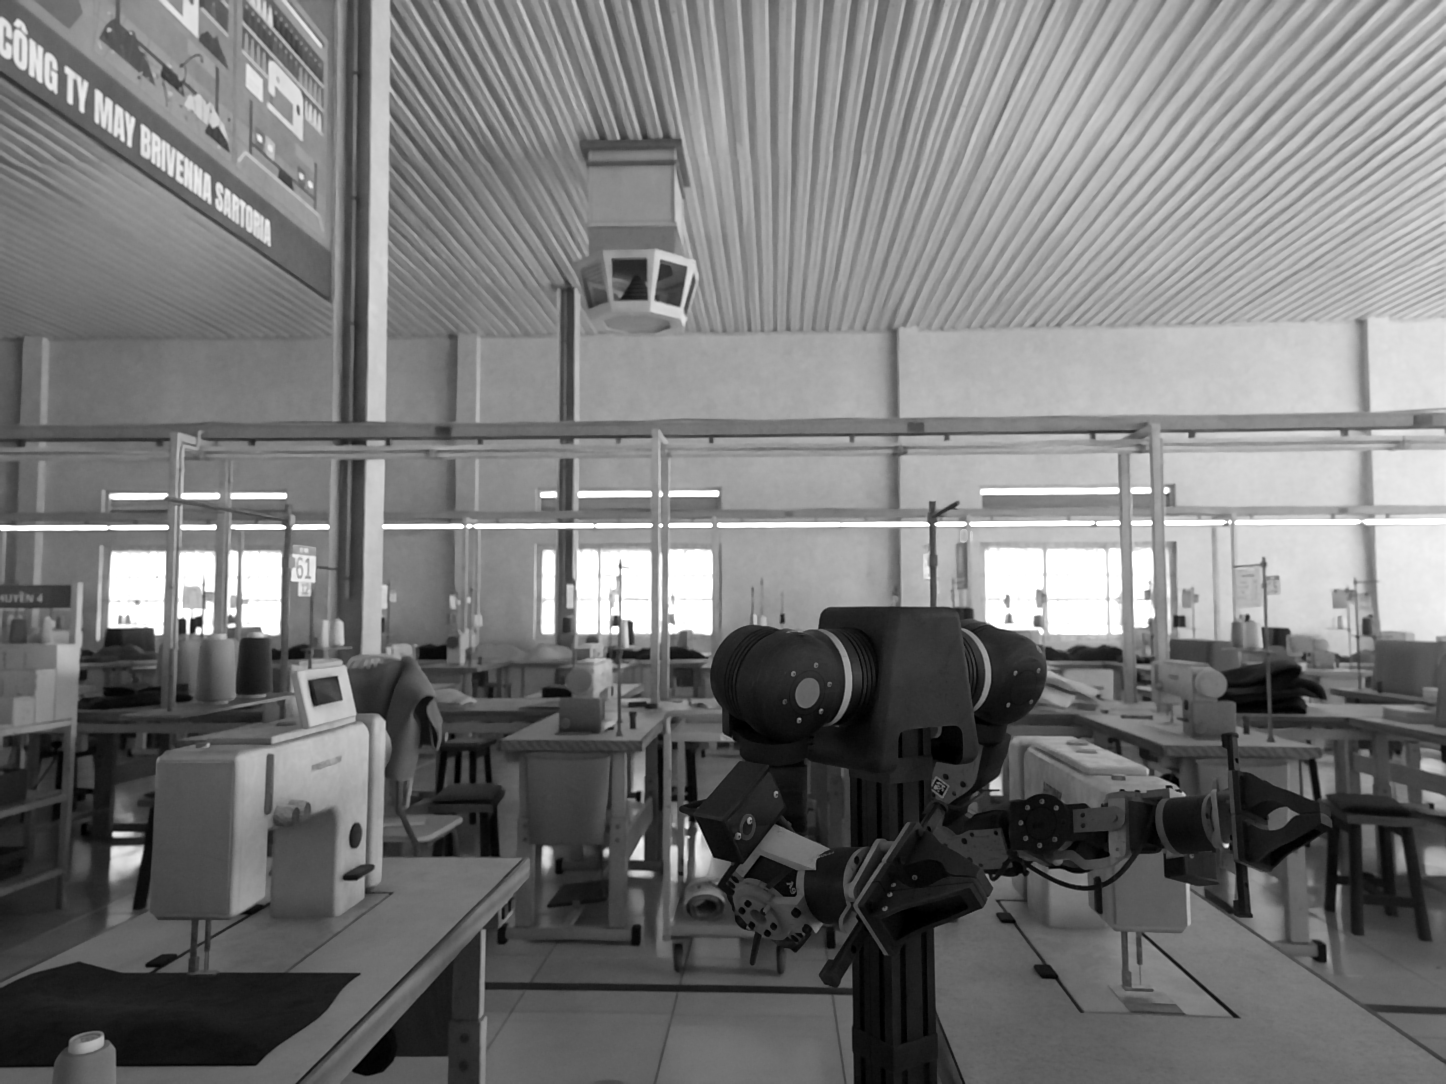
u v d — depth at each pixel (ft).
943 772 3.929
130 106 12.824
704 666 28.936
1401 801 22.386
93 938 5.169
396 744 11.219
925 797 3.529
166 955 4.836
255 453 17.911
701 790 23.203
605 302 27.837
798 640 3.172
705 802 2.646
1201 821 3.322
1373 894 13.499
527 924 12.636
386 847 17.795
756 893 2.642
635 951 12.352
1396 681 20.241
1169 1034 3.970
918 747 3.558
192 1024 3.939
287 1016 4.090
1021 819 3.743
